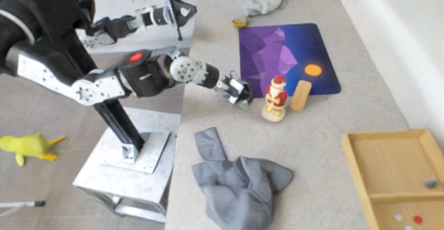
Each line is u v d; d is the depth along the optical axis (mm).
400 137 558
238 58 872
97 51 2452
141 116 1317
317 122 686
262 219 493
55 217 1504
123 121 1017
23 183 1656
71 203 1550
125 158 1147
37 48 567
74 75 604
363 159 538
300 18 993
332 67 808
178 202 579
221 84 602
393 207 475
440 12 198
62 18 654
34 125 1956
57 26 643
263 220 494
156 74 563
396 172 515
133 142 1107
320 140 652
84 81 564
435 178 481
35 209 1542
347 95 737
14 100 2143
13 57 542
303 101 691
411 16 197
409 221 458
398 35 194
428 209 468
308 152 633
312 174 597
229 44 924
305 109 716
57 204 1552
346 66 811
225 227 482
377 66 801
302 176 596
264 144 656
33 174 1692
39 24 611
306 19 986
